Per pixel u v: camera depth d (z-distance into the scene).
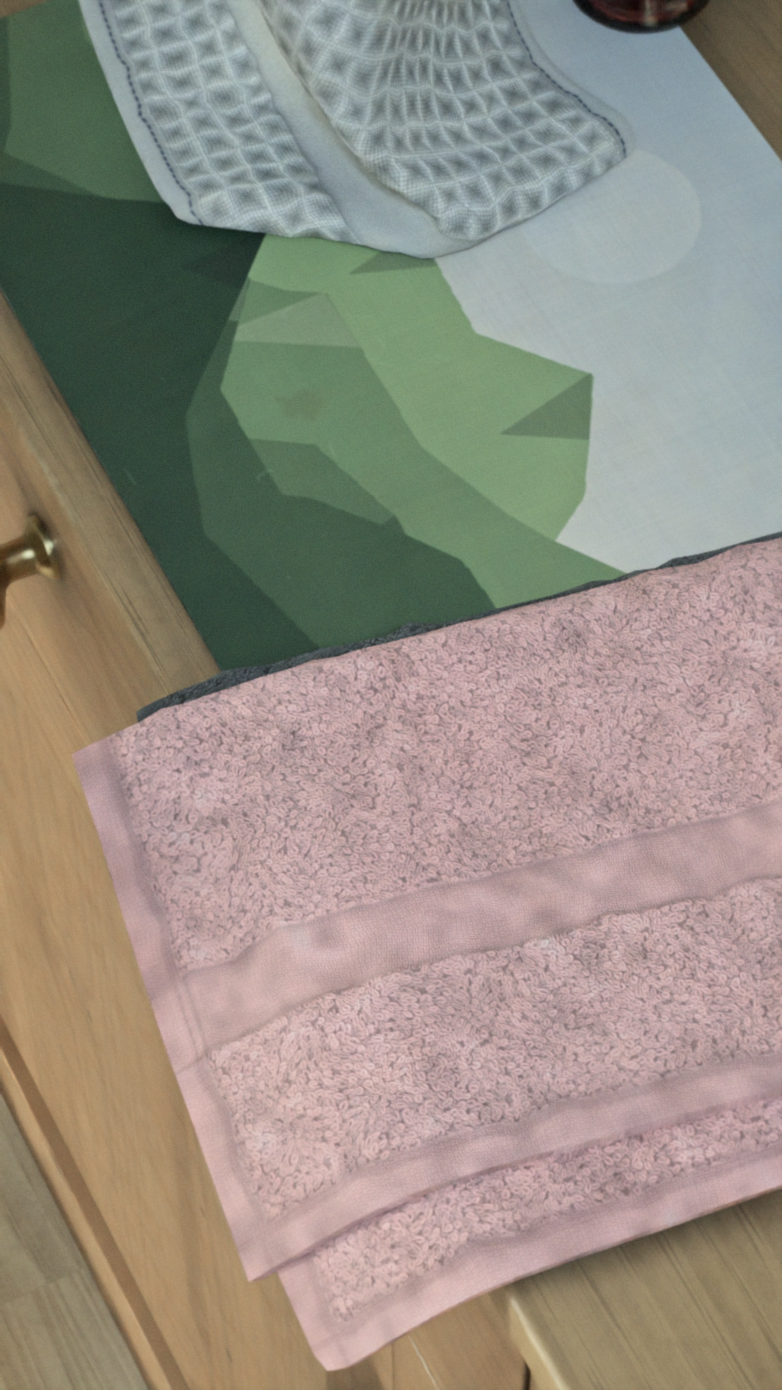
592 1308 0.762
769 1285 0.764
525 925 0.796
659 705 0.827
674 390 0.898
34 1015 1.503
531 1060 0.776
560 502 0.878
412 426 0.891
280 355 0.904
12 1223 1.712
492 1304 0.852
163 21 0.964
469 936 0.793
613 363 0.902
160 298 0.915
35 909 1.374
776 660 0.834
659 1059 0.777
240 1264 1.246
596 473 0.883
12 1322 1.684
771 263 0.921
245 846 0.809
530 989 0.786
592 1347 0.757
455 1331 0.905
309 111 0.941
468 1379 0.914
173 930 0.810
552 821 0.811
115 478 0.882
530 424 0.892
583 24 0.969
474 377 0.900
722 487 0.881
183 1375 1.515
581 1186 0.767
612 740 0.822
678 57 0.962
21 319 0.911
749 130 0.947
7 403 0.900
